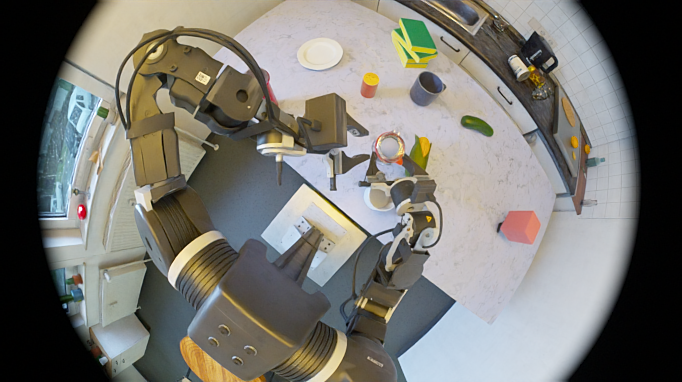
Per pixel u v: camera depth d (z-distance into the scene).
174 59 0.135
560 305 0.377
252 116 0.226
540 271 0.675
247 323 0.132
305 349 0.159
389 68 0.620
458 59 0.729
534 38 0.427
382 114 0.603
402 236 0.324
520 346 0.439
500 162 0.594
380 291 0.357
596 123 0.407
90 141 0.408
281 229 0.891
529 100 0.571
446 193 0.582
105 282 0.585
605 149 0.384
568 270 0.454
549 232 0.768
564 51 0.373
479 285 0.552
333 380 0.144
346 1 0.659
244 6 0.733
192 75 0.157
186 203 0.195
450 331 1.028
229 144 1.409
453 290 0.552
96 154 0.459
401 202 0.372
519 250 0.562
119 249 0.734
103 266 0.651
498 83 0.647
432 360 0.908
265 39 0.634
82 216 0.408
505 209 0.578
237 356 0.126
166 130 0.162
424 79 0.556
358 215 0.575
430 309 1.298
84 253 0.437
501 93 0.654
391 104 0.607
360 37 0.634
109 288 0.634
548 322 0.384
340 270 1.332
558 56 0.438
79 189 0.404
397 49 0.619
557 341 0.254
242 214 1.362
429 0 0.767
